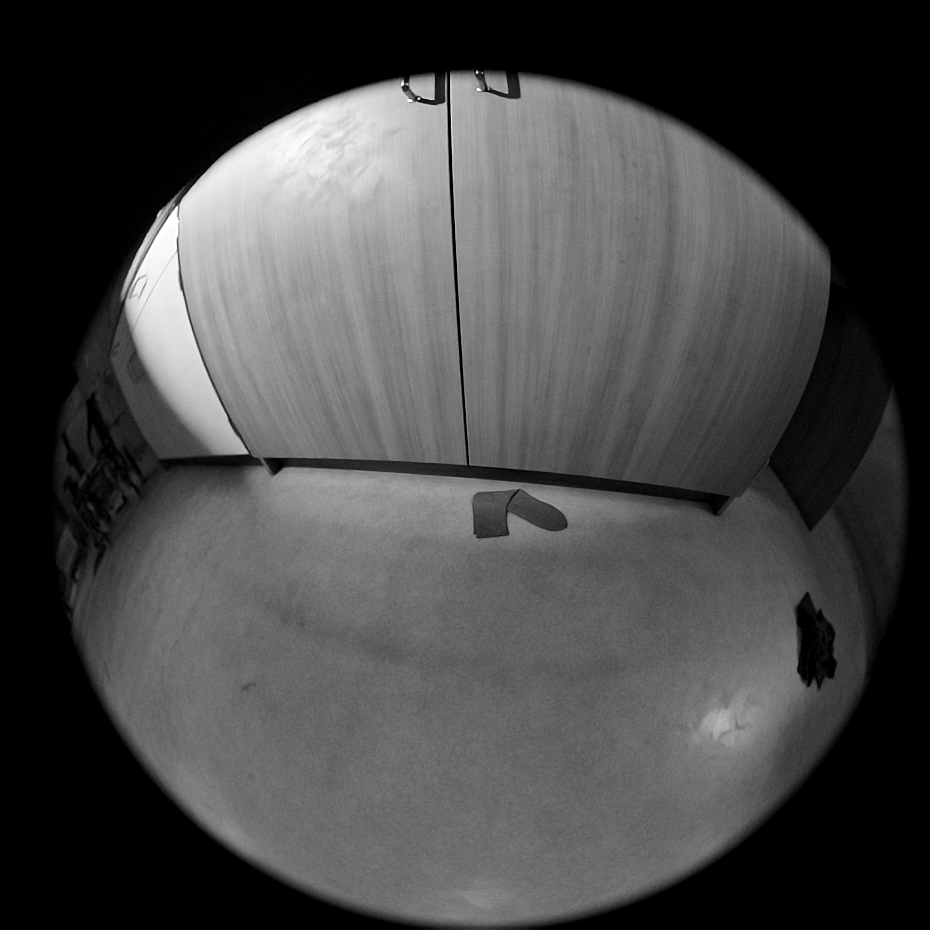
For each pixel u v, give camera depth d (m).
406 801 0.156
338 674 0.273
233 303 0.205
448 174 0.113
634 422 0.316
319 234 0.157
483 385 0.319
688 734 0.176
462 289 0.226
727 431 0.277
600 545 0.414
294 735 0.195
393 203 0.140
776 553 0.344
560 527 0.439
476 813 0.148
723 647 0.252
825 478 0.288
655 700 0.229
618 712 0.230
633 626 0.311
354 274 0.210
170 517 0.475
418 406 0.356
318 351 0.293
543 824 0.129
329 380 0.331
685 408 0.277
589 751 0.199
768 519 0.416
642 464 0.366
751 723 0.136
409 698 0.260
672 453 0.337
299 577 0.376
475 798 0.165
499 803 0.159
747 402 0.229
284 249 0.161
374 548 0.422
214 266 0.134
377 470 0.559
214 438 0.462
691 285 0.155
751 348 0.172
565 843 0.098
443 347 0.284
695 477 0.358
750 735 0.121
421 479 0.539
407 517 0.468
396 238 0.177
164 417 0.405
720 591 0.321
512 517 0.463
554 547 0.416
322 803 0.126
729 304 0.147
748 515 0.433
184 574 0.343
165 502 0.533
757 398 0.217
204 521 0.464
